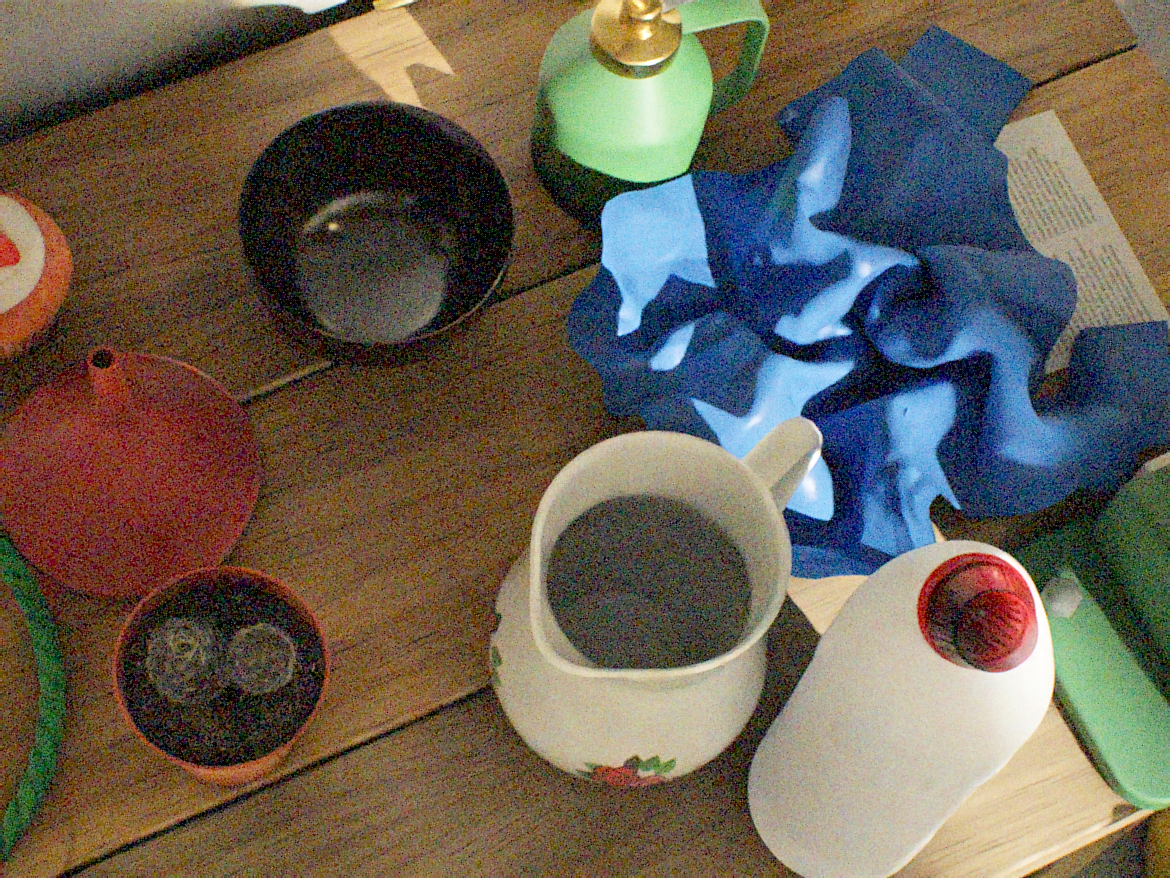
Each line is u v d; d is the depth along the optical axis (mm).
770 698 1037
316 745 1012
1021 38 1180
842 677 831
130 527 1006
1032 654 818
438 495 1061
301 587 1038
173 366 1058
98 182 1106
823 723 864
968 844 1019
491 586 1046
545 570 902
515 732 1021
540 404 1082
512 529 1057
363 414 1072
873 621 822
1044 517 1081
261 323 1085
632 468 911
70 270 1040
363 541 1049
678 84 1052
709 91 1071
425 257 1088
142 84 1149
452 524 1056
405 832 1000
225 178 1112
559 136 1071
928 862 1015
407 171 1085
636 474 916
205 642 932
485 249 1069
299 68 1138
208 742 941
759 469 913
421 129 1064
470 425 1075
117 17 1090
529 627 921
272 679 931
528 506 1062
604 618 1037
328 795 1004
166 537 1014
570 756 948
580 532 1004
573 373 1089
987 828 1023
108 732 1006
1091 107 1169
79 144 1112
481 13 1159
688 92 1058
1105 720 1031
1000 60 1174
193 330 1081
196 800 998
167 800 997
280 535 1047
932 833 950
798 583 1059
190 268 1093
